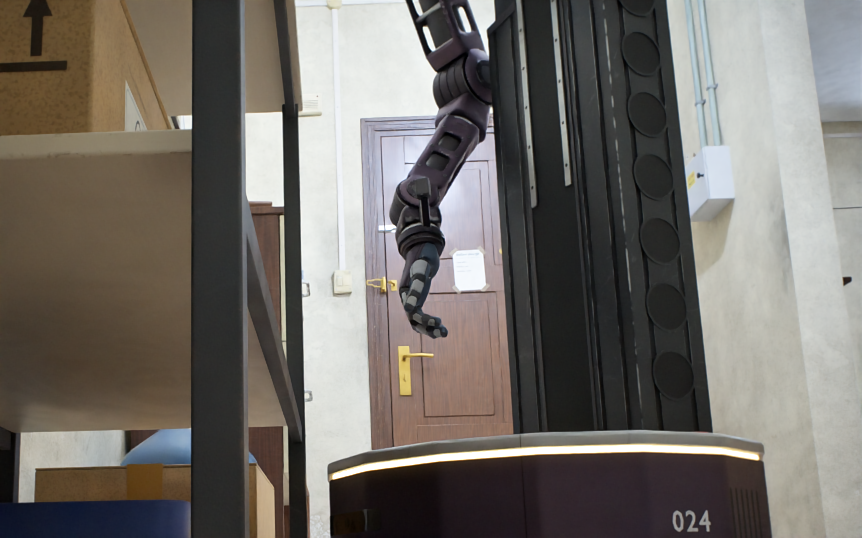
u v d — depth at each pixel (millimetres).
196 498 386
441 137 1420
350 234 4233
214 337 399
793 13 3196
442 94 1486
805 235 3041
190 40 1143
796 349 3010
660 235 1164
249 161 4320
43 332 740
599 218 1191
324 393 4095
